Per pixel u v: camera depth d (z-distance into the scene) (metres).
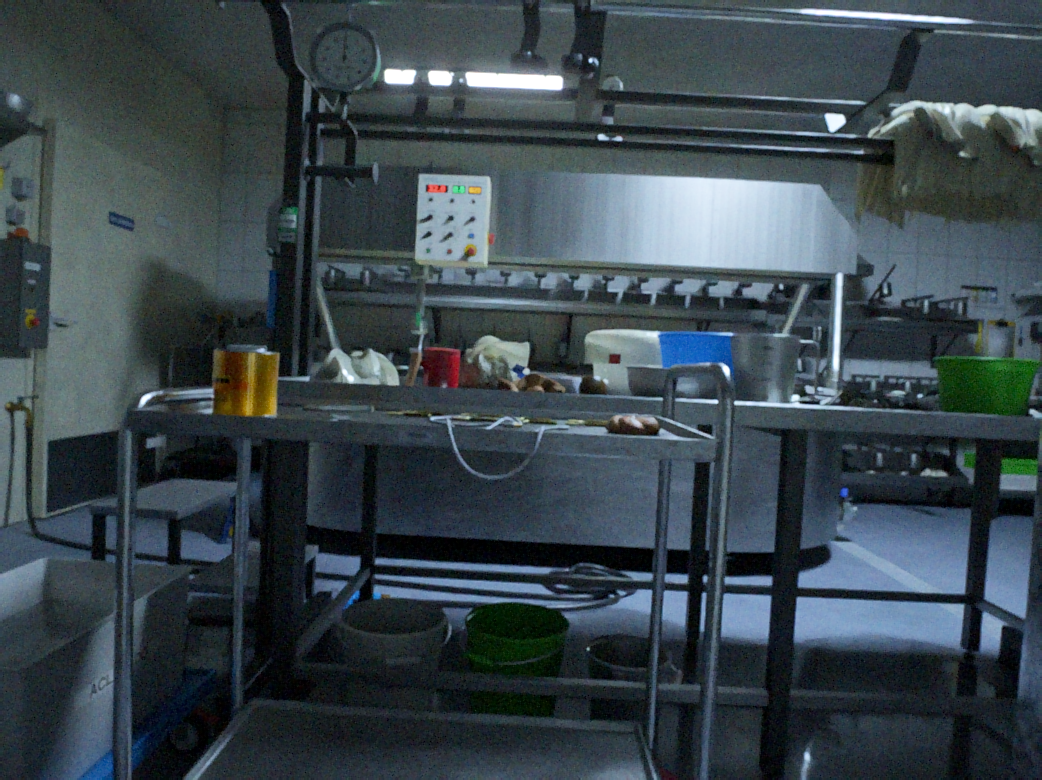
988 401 1.526
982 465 2.292
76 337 3.718
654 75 4.517
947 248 5.393
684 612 2.664
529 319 5.475
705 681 0.944
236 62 4.608
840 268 3.618
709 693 0.941
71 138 3.581
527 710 1.690
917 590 3.087
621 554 3.478
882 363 5.427
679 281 5.147
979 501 2.296
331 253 3.835
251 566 2.257
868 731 1.796
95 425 3.923
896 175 1.776
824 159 1.931
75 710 1.155
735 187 3.618
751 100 1.886
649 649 1.351
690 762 1.620
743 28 3.832
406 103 5.231
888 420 1.463
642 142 1.935
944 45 3.868
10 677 1.015
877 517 4.752
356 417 1.198
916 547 3.907
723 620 2.594
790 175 5.403
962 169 1.734
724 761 1.629
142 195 4.272
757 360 1.554
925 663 2.258
